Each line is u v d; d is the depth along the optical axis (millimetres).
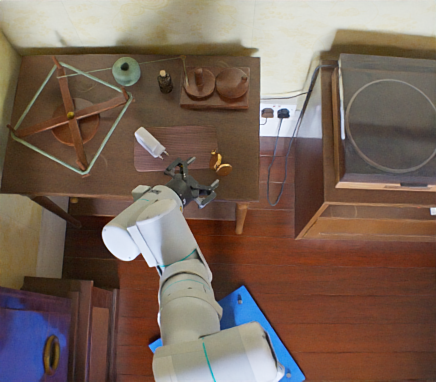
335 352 2019
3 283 1575
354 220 1713
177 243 1088
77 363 1571
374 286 2081
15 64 1601
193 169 1456
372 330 2038
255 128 1484
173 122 1491
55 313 1384
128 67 1502
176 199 1228
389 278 2088
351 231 1953
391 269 2097
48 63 1544
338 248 2121
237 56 1542
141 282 2094
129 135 1482
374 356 2012
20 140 1422
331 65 1516
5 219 1587
